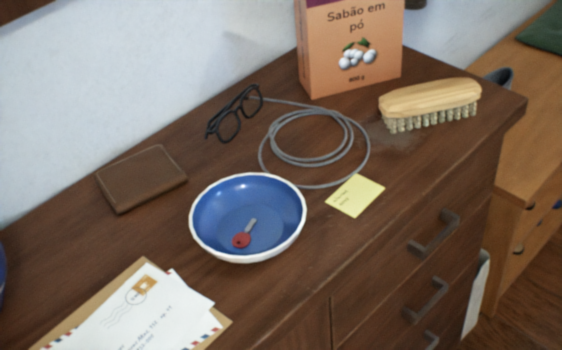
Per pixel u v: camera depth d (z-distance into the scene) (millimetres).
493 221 1460
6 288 790
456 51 1671
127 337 723
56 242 843
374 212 844
